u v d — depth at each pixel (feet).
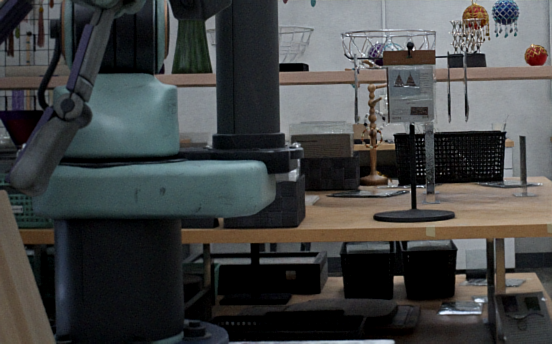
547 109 23.839
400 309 10.300
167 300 2.717
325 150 10.226
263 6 2.911
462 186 10.374
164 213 2.618
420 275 11.461
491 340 9.145
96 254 2.641
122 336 2.634
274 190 2.953
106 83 2.740
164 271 2.716
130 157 2.680
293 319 7.893
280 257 12.585
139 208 2.616
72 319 2.652
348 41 23.991
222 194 2.625
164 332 2.699
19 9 1.569
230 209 2.633
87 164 2.635
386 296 11.146
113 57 2.735
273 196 2.935
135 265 2.660
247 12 2.891
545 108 23.841
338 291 11.746
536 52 9.134
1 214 1.691
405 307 10.396
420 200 9.017
